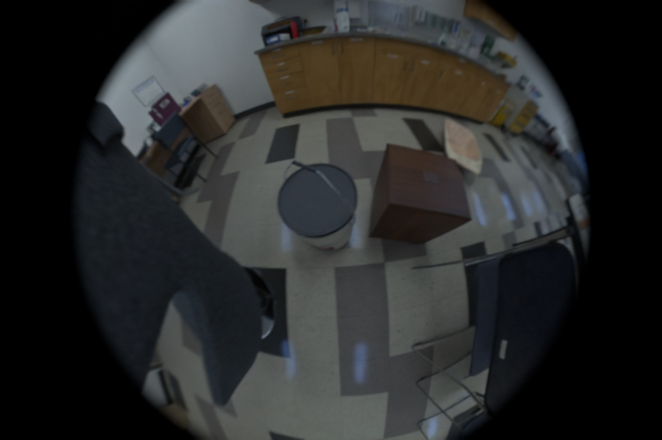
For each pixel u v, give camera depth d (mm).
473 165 774
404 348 551
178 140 1153
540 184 750
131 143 529
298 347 621
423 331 575
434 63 749
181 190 1319
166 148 712
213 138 1629
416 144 1139
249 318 386
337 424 316
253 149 1345
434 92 1064
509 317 114
